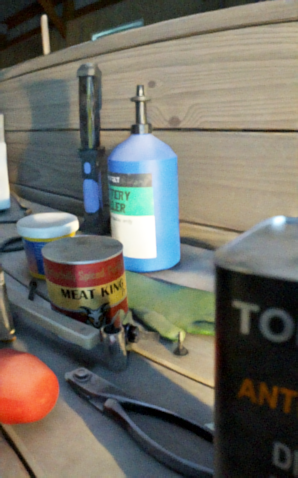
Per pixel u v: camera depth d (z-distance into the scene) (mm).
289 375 119
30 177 1148
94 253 397
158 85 770
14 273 565
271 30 605
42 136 1076
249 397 129
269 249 145
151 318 428
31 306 383
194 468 211
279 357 120
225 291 131
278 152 622
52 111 1028
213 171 706
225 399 135
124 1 4295
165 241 593
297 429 118
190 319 425
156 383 317
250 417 129
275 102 615
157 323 416
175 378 325
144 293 494
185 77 725
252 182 657
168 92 755
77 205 990
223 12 653
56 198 1056
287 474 122
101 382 295
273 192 634
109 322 387
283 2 580
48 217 596
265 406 125
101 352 367
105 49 858
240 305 128
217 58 676
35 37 5662
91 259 379
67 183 1011
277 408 122
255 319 125
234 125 668
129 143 594
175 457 219
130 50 812
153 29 760
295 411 118
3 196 948
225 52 665
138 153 575
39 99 1071
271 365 122
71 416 265
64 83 980
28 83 1110
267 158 635
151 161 572
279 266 127
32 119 1107
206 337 400
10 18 6396
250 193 662
